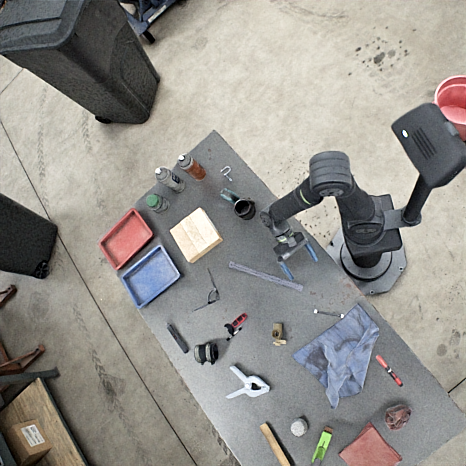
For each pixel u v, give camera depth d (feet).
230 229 5.307
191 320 5.236
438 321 6.748
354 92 8.074
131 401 8.344
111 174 9.689
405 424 4.096
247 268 5.124
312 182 3.018
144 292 5.527
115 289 9.004
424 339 6.768
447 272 6.853
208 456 7.584
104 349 8.802
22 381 8.056
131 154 9.608
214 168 5.565
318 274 4.822
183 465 7.705
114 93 8.061
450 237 6.946
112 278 9.087
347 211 3.743
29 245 8.976
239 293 5.097
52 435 8.003
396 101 7.746
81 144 10.236
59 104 10.866
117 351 8.684
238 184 5.397
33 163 10.725
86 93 8.172
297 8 8.940
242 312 5.036
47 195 10.285
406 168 7.440
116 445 8.259
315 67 8.477
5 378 7.599
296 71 8.606
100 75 7.290
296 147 8.254
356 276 6.954
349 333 4.567
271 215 4.142
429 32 7.780
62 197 10.086
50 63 6.799
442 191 7.140
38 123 11.006
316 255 4.875
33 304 9.737
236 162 5.472
